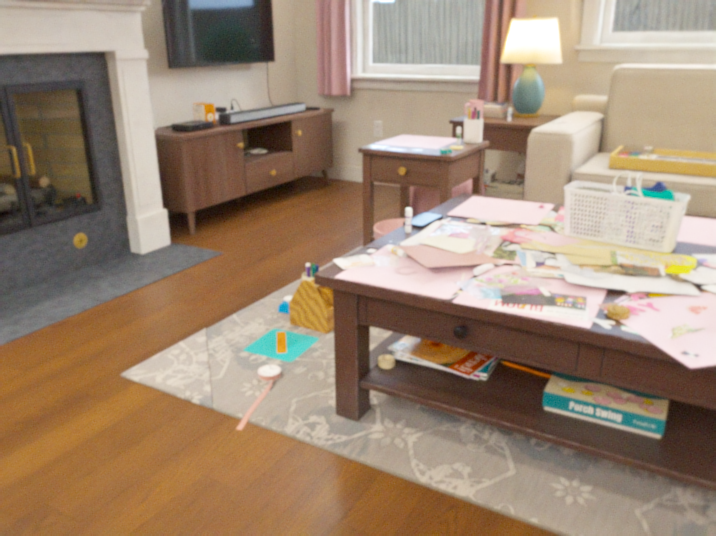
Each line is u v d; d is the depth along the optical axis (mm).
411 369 1821
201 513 1473
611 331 1331
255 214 3953
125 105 3016
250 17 4070
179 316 2515
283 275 2939
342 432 1757
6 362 2169
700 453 1446
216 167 3620
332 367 2102
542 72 3927
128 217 3201
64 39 2686
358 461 1646
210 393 1955
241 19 4003
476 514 1463
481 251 1778
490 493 1518
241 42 4037
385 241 1926
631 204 1819
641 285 1550
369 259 1762
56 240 2887
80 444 1727
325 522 1443
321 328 2345
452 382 1751
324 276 1656
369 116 4624
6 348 2267
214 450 1698
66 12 2566
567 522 1426
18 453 1692
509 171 4219
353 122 4705
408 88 4391
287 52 4688
